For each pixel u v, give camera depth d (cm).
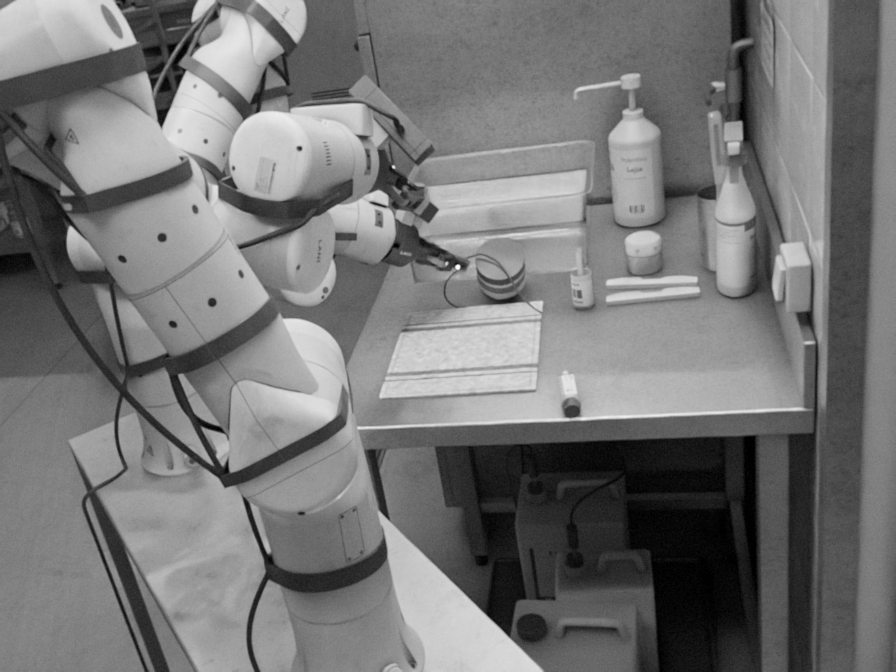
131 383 162.7
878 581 141.2
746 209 162.5
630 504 243.0
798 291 135.8
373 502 110.6
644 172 195.0
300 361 95.1
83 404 381.8
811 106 127.9
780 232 166.7
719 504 237.7
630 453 245.2
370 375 170.2
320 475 95.3
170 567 146.3
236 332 89.6
